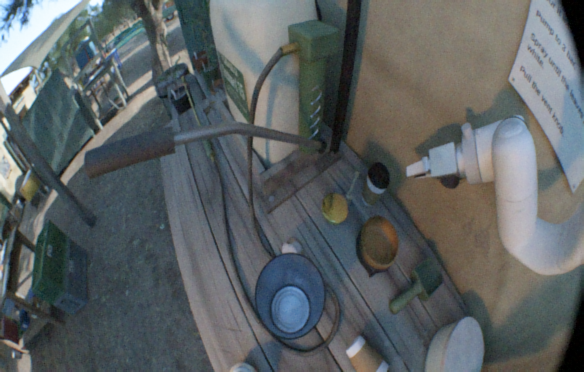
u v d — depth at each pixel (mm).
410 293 338
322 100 378
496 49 110
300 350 342
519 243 76
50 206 1662
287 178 545
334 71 546
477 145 164
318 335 361
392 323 344
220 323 387
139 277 1154
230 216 529
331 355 335
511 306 139
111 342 858
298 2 283
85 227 1404
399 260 417
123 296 1066
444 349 221
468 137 182
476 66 166
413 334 316
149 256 1243
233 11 295
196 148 683
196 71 1556
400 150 437
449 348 211
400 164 453
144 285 1124
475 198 251
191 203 561
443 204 348
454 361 191
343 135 645
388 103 415
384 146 487
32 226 1460
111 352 815
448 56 217
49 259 664
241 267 455
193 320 1015
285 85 379
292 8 284
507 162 86
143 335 932
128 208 1488
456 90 229
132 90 2974
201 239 499
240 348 357
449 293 336
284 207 530
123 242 1308
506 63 100
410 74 321
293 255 267
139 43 5915
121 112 2565
